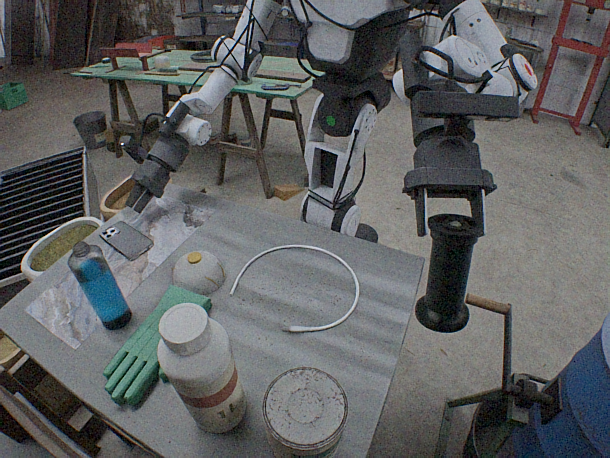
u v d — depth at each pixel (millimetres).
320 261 773
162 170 840
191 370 363
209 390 391
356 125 939
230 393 431
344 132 962
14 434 376
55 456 297
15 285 1349
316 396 422
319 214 1139
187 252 791
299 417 400
